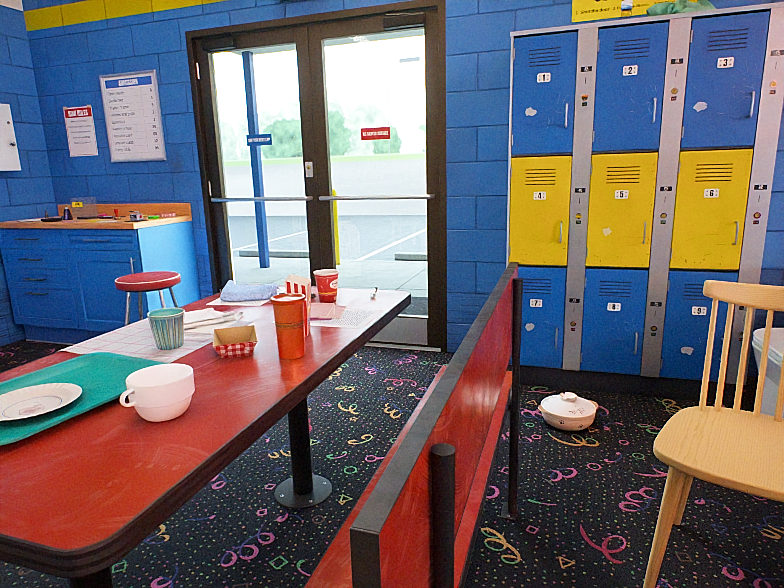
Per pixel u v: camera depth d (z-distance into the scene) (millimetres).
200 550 1743
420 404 1723
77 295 3743
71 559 667
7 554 698
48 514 740
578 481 2054
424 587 693
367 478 2120
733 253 2482
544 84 2578
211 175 3857
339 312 1739
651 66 2421
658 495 1953
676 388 2724
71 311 3796
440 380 853
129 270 3548
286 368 1264
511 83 2624
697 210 2490
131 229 3461
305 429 1964
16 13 3972
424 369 3252
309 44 3410
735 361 2583
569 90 2549
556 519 1839
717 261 2511
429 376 3140
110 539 687
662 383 2740
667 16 2360
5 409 1075
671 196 2513
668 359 2677
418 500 642
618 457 2213
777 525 1773
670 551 1671
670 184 2504
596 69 2496
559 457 2227
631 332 2705
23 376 1211
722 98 2362
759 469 1303
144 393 968
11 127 3820
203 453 889
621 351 2741
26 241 3795
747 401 2685
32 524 720
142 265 3502
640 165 2522
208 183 3866
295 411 1933
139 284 2850
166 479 816
